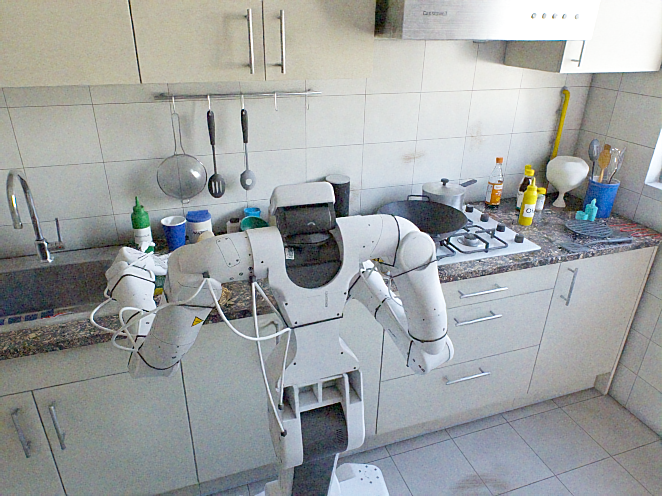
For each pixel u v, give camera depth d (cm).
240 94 172.2
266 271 93.6
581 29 156.1
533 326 198.4
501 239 187.8
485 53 201.6
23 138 159.2
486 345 193.7
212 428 164.7
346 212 199.5
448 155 216.6
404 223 103.5
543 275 187.5
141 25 128.3
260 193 194.6
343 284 100.1
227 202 191.6
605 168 224.1
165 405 154.3
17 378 134.0
